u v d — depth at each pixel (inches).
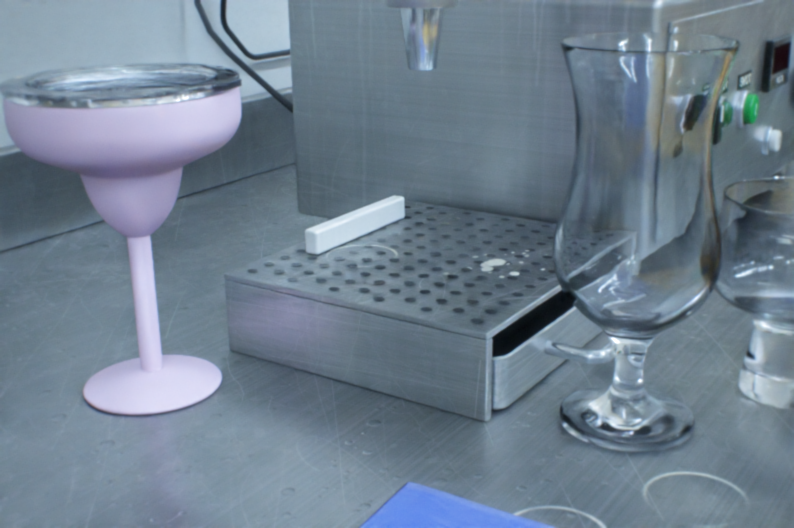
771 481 18.40
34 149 19.16
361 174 31.05
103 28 37.57
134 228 20.95
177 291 28.56
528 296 22.07
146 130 18.74
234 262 30.96
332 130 31.22
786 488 18.17
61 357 24.28
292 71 31.50
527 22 26.61
